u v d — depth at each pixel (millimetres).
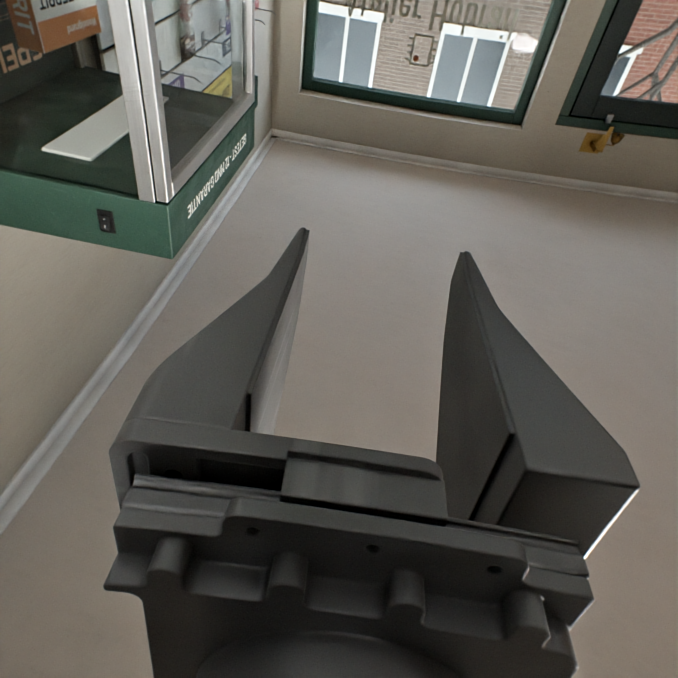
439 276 2375
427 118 3127
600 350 2106
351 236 2548
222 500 99
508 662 100
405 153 3256
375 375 1855
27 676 1129
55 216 923
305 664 97
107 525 1359
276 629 101
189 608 99
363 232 2590
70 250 1416
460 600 100
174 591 95
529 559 98
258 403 122
